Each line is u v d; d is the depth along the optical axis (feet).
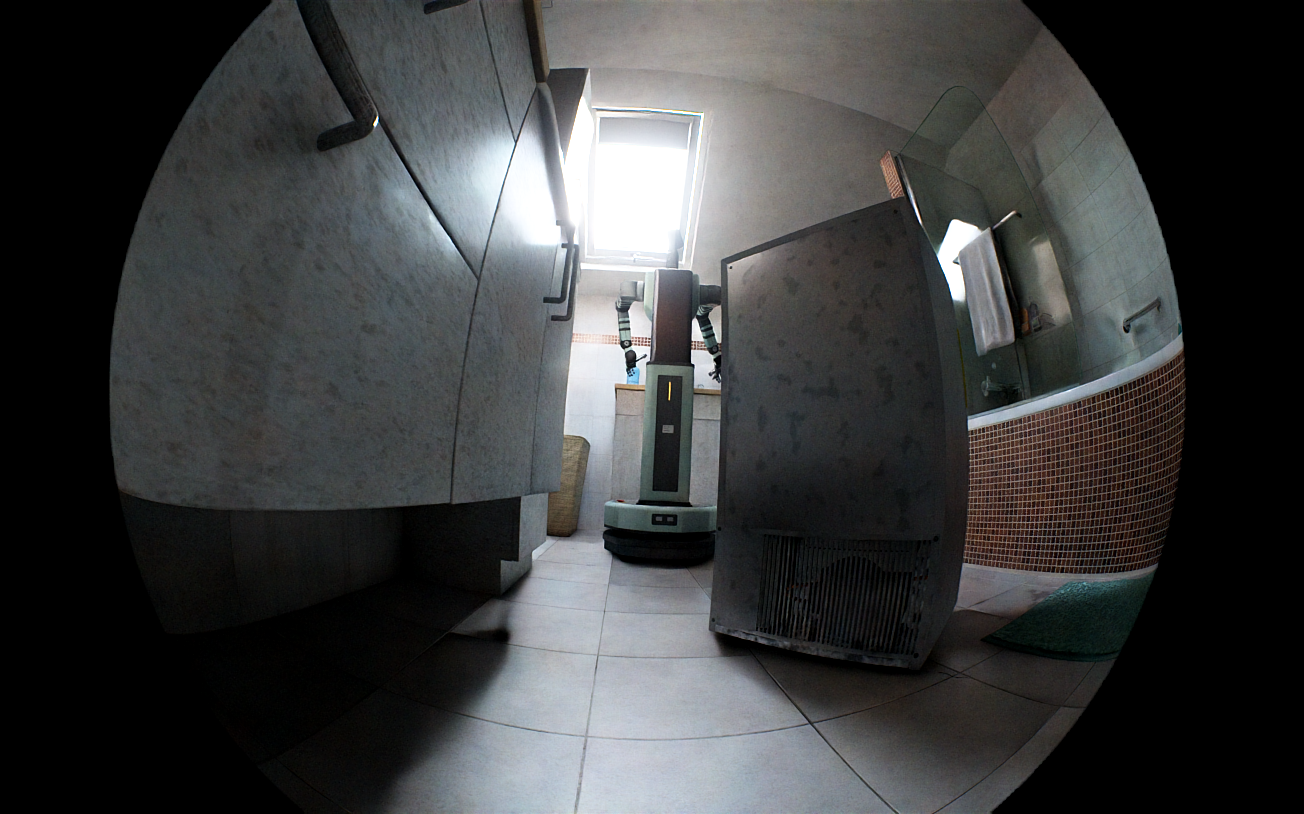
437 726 1.129
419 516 3.401
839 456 2.272
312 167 0.418
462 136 0.957
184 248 0.186
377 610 2.222
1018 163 4.301
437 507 3.431
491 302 1.466
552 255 2.484
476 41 0.824
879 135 6.624
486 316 1.428
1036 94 2.844
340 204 0.527
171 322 0.189
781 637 2.262
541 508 4.424
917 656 1.569
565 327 3.250
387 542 3.056
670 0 4.489
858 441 2.195
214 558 0.987
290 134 0.331
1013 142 4.238
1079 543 1.926
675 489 5.779
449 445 1.162
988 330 3.681
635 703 1.663
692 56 5.759
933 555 1.699
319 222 0.481
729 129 7.012
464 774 0.858
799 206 8.138
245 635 0.982
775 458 2.607
